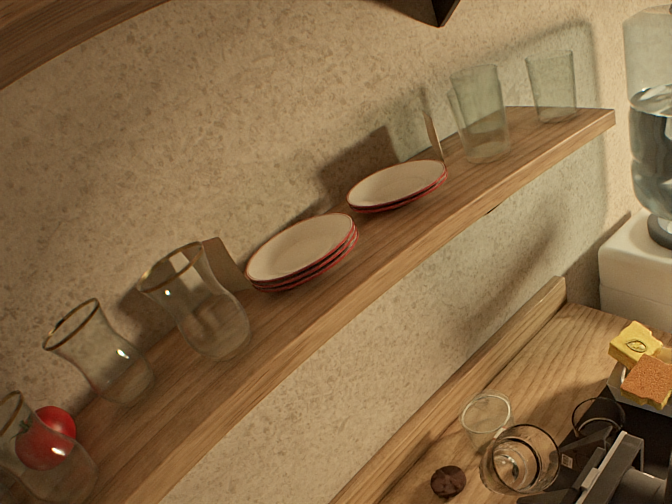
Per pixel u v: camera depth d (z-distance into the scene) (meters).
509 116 0.583
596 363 0.839
